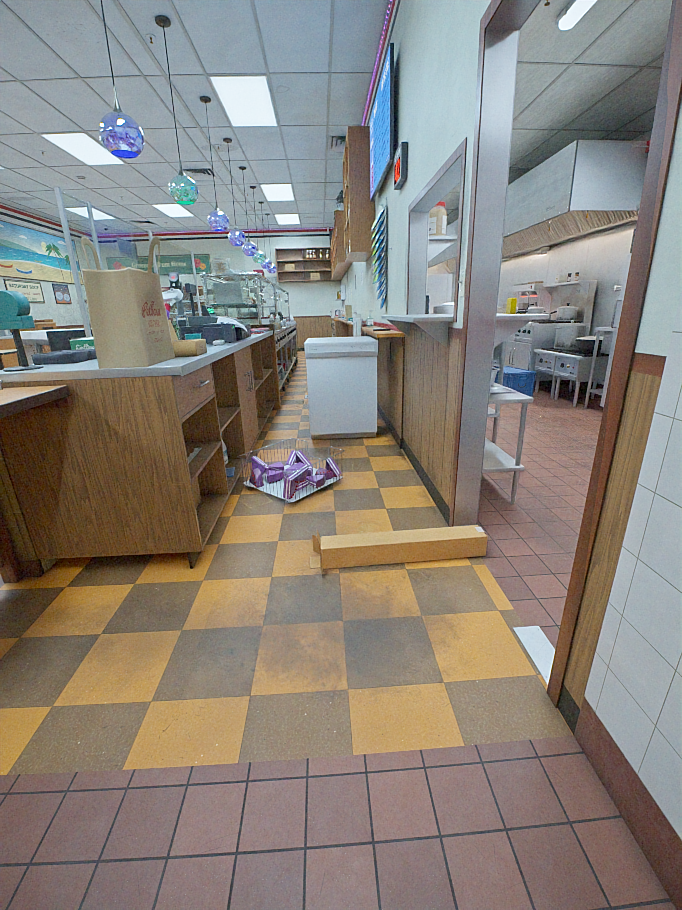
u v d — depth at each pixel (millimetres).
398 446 3515
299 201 8590
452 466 2100
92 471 1706
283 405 5206
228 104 4457
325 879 827
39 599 1704
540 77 3220
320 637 1474
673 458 746
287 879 828
